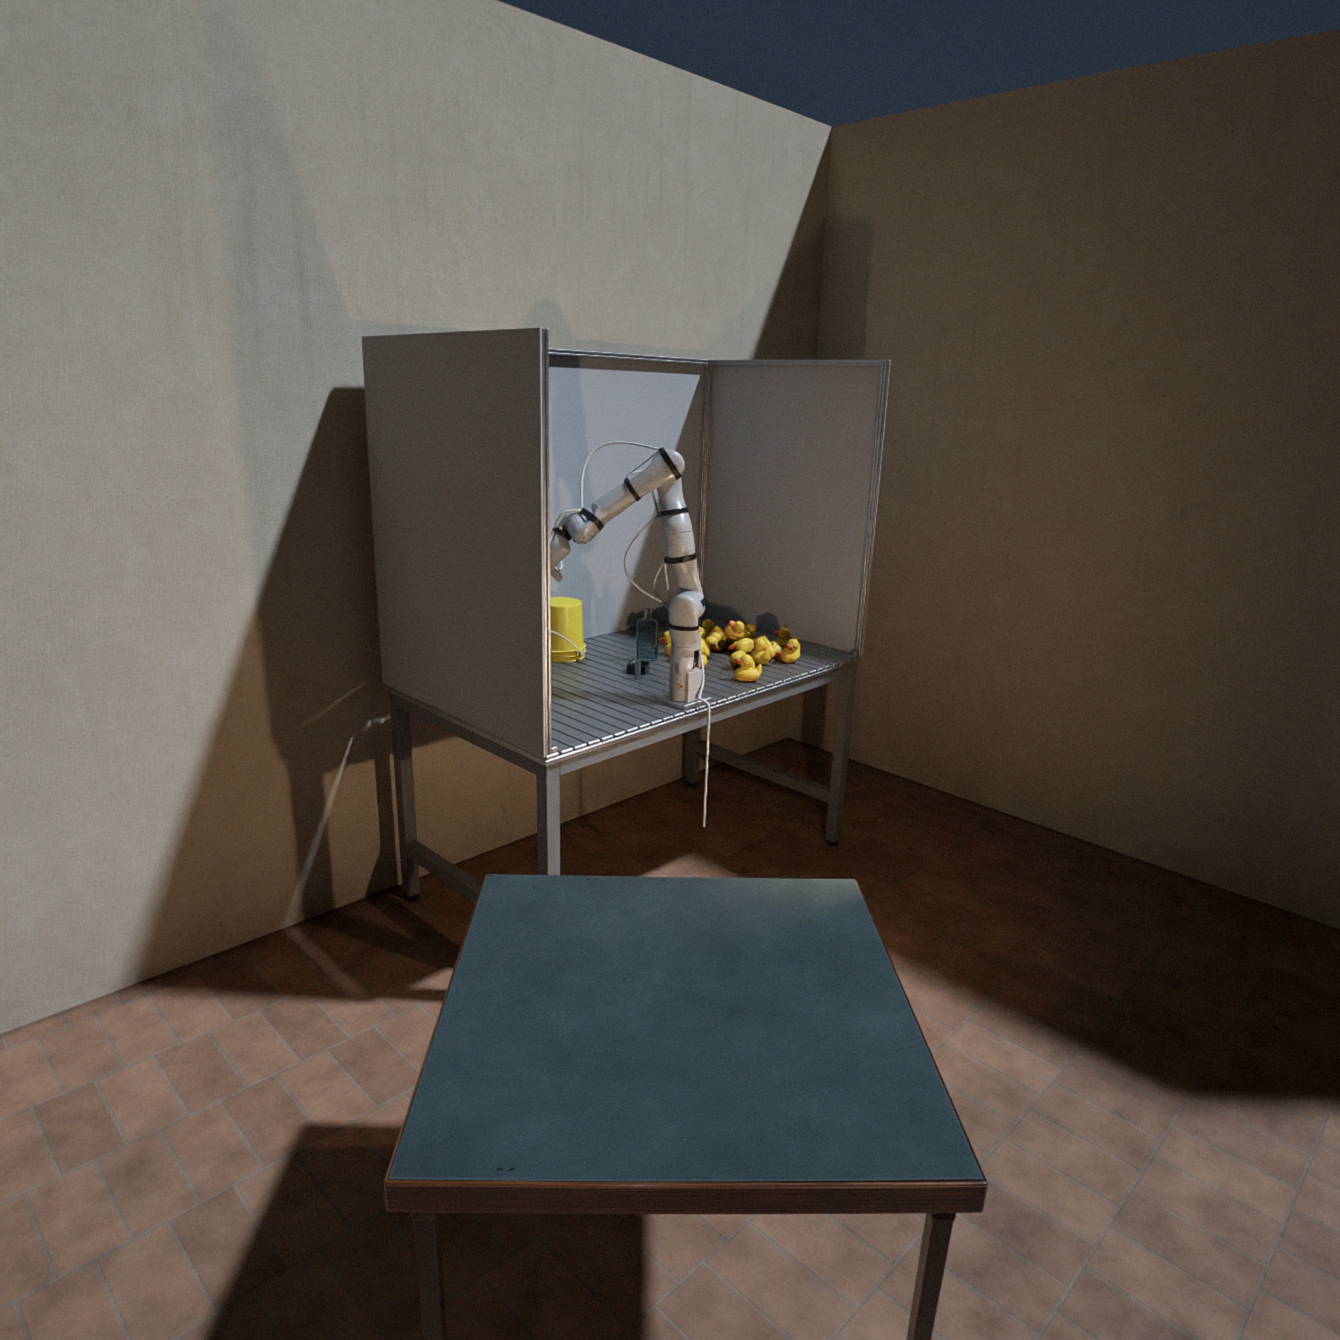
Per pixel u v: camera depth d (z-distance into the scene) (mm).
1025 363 3519
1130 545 3371
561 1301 1749
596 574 3466
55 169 2065
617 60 3072
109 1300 1707
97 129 2103
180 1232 1858
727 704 2869
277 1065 2340
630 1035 1466
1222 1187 2045
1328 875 3102
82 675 2356
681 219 3436
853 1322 1724
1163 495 3258
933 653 4049
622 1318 1720
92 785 2433
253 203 2383
